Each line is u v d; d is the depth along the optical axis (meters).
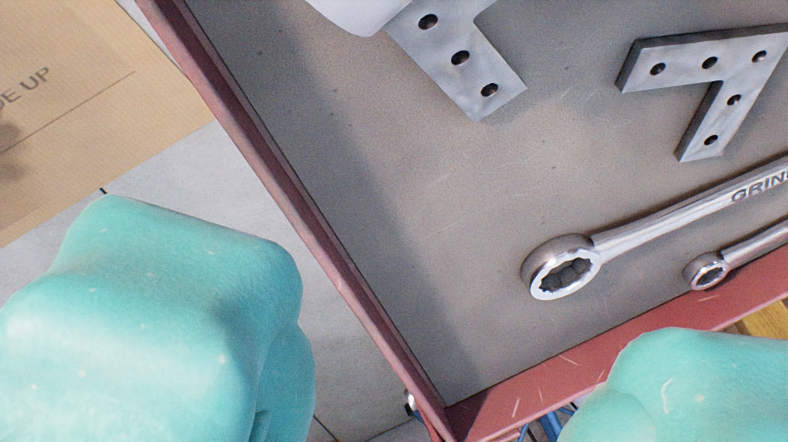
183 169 1.598
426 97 0.330
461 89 0.325
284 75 0.303
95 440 0.058
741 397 0.066
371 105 0.324
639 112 0.374
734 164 0.422
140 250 0.065
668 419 0.067
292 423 0.067
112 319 0.059
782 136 0.419
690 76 0.360
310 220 0.336
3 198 1.510
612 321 0.486
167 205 1.645
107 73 1.409
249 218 1.735
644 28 0.341
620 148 0.386
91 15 1.332
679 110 0.381
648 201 0.420
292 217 0.316
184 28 0.268
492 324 0.449
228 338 0.060
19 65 1.351
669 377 0.069
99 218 0.068
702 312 0.485
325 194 0.348
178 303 0.061
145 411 0.059
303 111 0.316
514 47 0.327
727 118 0.387
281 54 0.296
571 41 0.334
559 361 0.492
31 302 0.060
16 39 1.320
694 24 0.349
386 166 0.348
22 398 0.060
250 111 0.312
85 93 1.421
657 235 0.428
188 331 0.060
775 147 0.423
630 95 0.365
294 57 0.299
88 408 0.059
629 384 0.071
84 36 1.352
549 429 2.158
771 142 0.419
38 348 0.059
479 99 0.331
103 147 1.504
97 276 0.061
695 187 0.424
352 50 0.305
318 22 0.292
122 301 0.060
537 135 0.364
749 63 0.366
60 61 1.368
